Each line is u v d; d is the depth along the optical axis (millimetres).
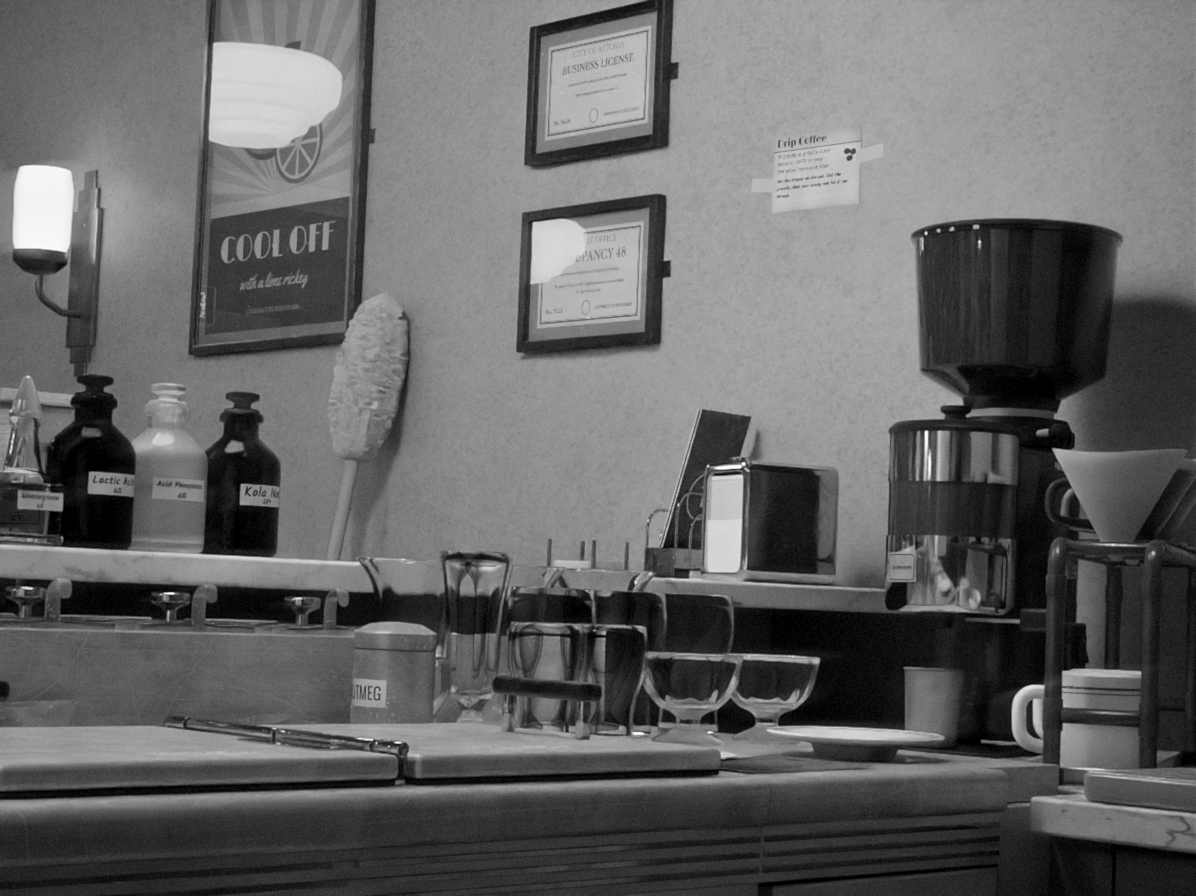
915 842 1779
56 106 4483
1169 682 2594
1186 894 1778
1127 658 2636
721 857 1630
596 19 3340
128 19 4313
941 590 2342
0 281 4593
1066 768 2018
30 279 4507
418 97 3661
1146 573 1980
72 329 4355
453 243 3571
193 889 1327
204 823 1326
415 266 3635
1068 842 1859
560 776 1561
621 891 1564
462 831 1460
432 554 3553
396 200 3683
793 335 3044
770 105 3104
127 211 4267
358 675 1876
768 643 3025
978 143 2845
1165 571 2608
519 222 3461
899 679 2873
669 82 3244
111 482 2004
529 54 3442
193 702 1824
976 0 2863
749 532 2711
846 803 1716
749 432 3089
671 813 1589
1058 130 2759
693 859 1610
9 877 1248
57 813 1262
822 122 3034
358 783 1443
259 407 3915
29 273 4512
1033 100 2789
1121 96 2698
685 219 3206
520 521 3410
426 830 1440
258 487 2123
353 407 3543
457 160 3578
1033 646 2455
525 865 1505
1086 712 1989
